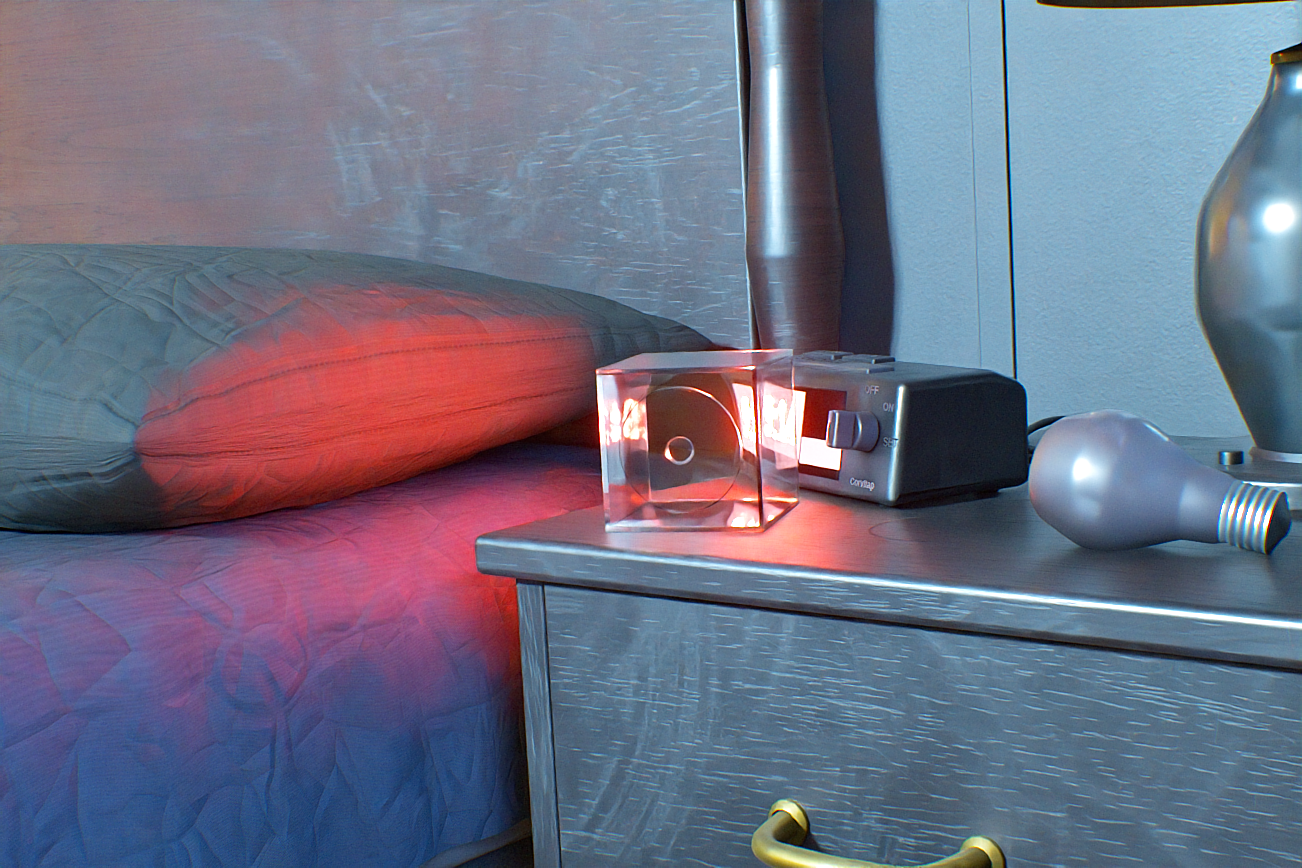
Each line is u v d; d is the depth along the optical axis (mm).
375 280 1170
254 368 1021
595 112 1370
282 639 989
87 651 912
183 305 1055
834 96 1323
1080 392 1238
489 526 1121
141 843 924
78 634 916
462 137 1451
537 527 985
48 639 905
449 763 1077
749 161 1282
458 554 1089
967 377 984
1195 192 1175
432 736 1068
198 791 950
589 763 963
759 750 897
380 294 1147
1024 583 798
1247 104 1149
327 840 1015
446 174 1466
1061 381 1245
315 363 1057
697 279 1333
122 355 1004
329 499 1140
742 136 1296
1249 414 955
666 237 1345
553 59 1387
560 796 978
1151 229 1195
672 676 923
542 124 1401
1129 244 1205
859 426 976
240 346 1026
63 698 897
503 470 1241
